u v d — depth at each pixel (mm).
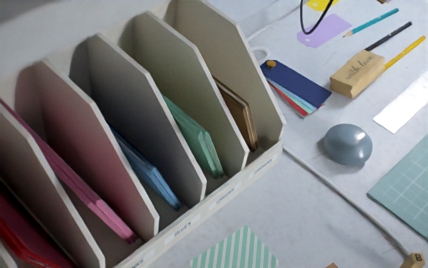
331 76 643
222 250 493
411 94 669
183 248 489
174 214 502
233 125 490
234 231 508
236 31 505
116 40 517
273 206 533
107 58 475
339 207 543
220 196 501
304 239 513
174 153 474
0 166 481
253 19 729
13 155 431
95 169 474
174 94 532
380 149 603
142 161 414
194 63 482
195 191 482
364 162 579
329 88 658
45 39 160
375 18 758
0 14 148
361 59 658
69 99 437
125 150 426
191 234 500
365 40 732
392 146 609
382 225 529
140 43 530
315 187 555
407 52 720
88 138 450
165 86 537
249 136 526
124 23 510
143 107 473
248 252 495
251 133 524
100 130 423
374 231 530
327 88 658
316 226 524
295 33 721
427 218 545
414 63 714
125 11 178
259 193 541
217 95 483
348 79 634
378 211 546
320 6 770
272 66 648
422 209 552
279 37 711
